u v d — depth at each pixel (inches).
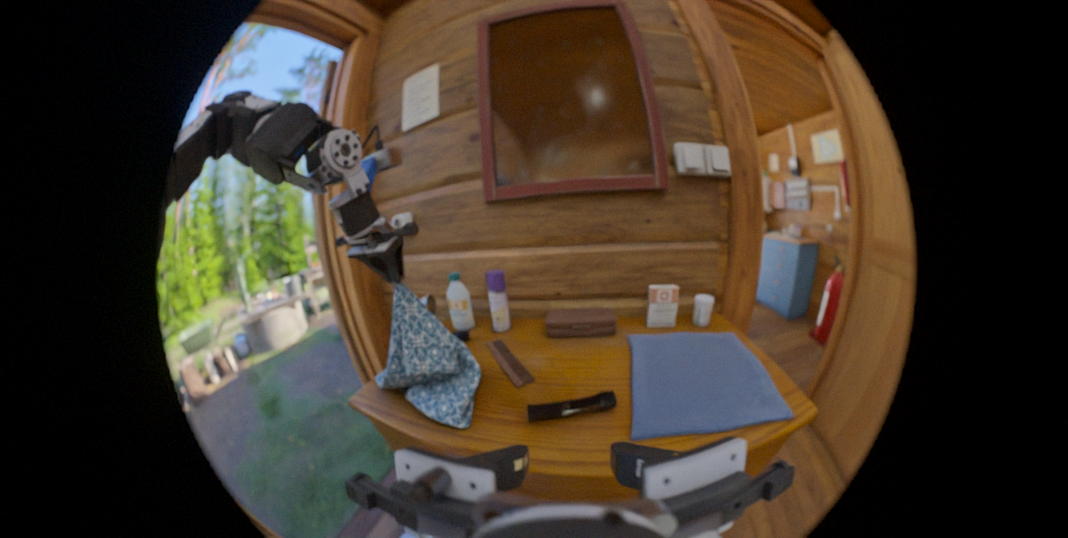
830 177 28.50
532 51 16.62
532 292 23.38
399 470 2.09
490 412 11.05
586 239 21.10
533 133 19.01
